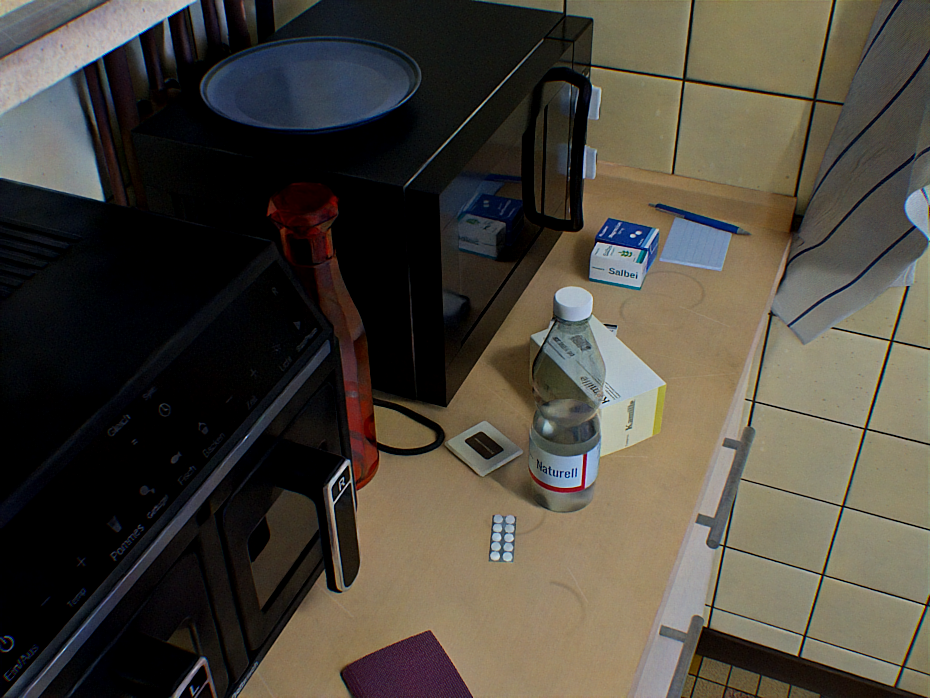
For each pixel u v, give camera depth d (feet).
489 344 3.882
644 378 3.382
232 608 2.559
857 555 5.420
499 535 3.143
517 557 3.094
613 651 2.836
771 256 4.306
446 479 3.347
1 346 2.302
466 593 2.995
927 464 4.928
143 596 2.185
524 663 2.811
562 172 4.170
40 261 2.550
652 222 4.523
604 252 4.121
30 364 2.252
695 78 4.294
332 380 2.800
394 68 3.635
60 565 2.004
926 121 3.592
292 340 2.596
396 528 3.189
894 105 3.871
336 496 2.579
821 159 4.280
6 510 1.945
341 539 2.671
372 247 3.263
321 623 2.922
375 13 4.140
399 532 3.177
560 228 4.255
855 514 5.271
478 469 3.352
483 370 3.766
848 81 4.059
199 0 3.828
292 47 3.760
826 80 4.090
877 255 4.239
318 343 2.659
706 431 3.501
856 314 4.623
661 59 4.304
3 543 1.929
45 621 1.958
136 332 2.334
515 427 3.531
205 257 2.564
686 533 3.176
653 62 4.325
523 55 3.802
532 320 3.993
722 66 4.221
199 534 2.336
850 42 3.973
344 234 3.278
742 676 6.215
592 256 4.110
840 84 4.078
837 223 4.306
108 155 3.465
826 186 4.175
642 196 4.630
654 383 3.363
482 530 3.178
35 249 2.591
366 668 2.780
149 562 2.162
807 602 5.755
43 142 3.285
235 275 2.504
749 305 4.046
